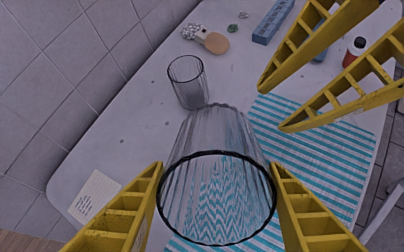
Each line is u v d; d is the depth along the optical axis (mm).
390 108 1189
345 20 133
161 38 658
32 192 480
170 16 652
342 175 384
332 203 365
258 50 562
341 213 354
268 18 577
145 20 581
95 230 99
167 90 548
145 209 115
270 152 430
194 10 687
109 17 490
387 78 104
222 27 626
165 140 484
